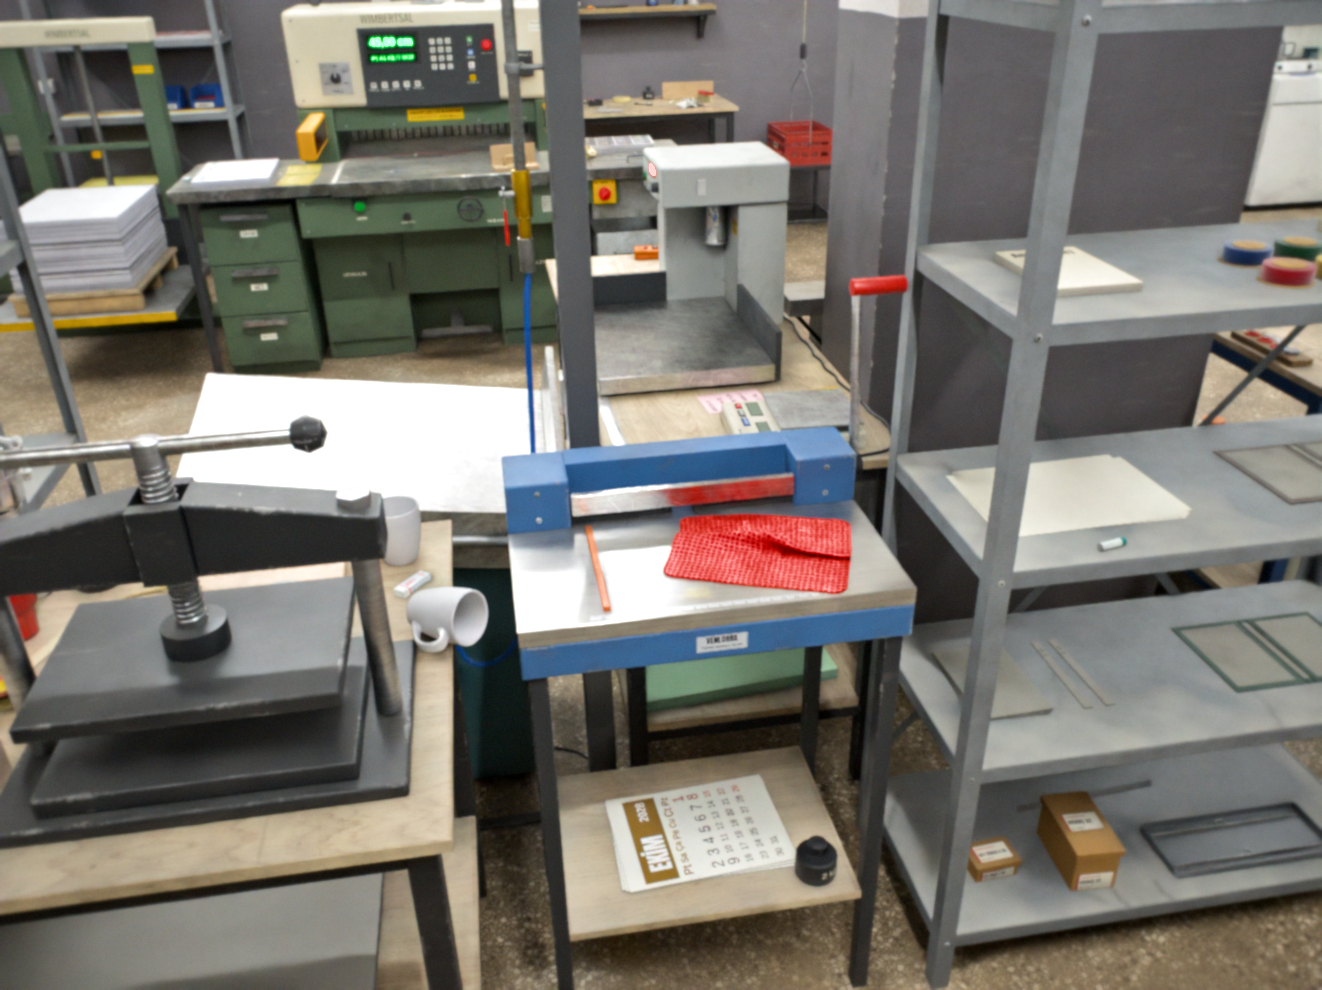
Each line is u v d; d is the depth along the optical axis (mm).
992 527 1650
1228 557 1736
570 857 2086
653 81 7004
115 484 4175
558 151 1796
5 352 5560
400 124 5137
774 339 2539
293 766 1324
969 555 1752
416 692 1528
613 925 1941
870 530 1845
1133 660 2131
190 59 6517
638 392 2551
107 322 4891
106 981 1866
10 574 1253
